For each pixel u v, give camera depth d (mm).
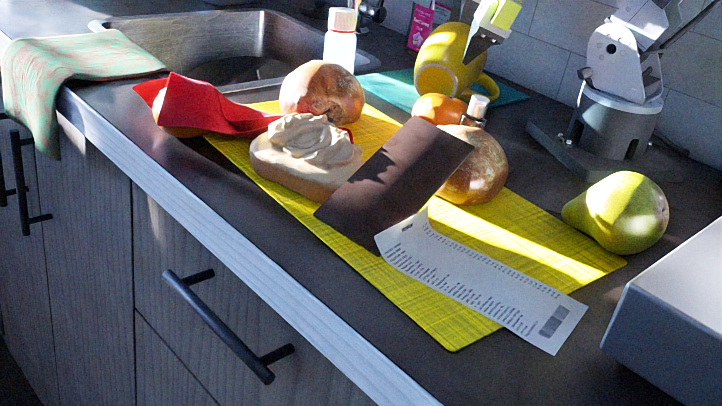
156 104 673
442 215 629
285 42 1153
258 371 545
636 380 471
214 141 690
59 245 995
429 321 489
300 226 578
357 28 1119
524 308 519
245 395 668
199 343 718
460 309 507
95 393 1047
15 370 1530
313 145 618
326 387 555
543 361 473
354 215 568
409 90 911
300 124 632
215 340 687
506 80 1032
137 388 898
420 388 432
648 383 470
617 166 762
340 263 539
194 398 764
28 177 1025
